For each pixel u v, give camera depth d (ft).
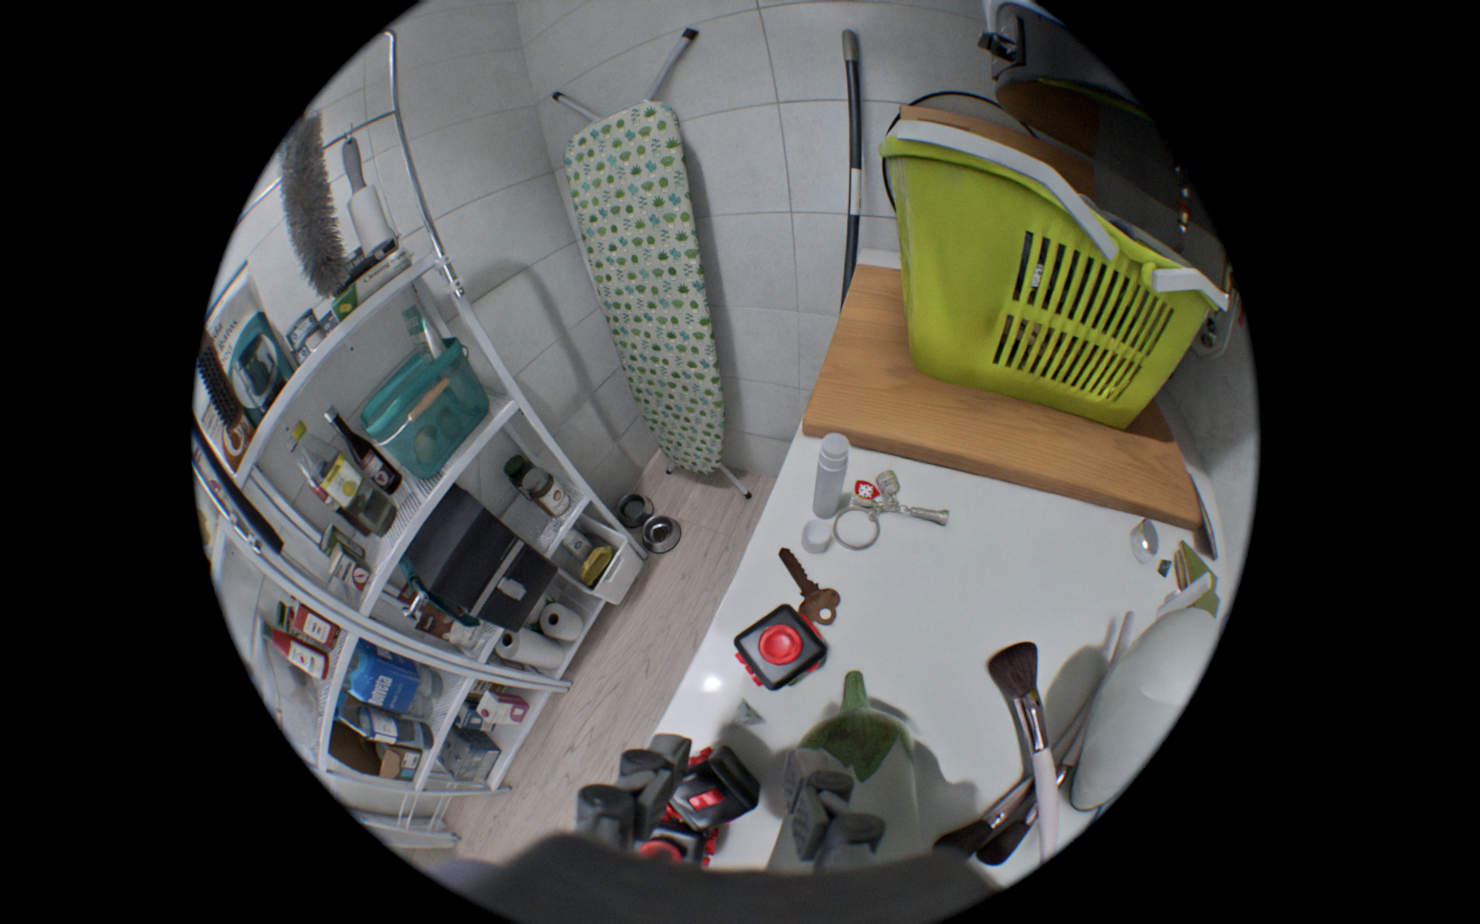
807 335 2.606
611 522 3.077
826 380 0.838
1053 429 0.584
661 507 4.340
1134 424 0.490
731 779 0.263
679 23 0.879
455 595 1.363
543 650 2.385
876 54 0.780
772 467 4.222
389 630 1.006
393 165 0.824
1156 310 0.220
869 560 0.563
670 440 3.724
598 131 1.529
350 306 0.763
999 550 0.498
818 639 0.399
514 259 2.215
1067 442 0.546
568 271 2.800
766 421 3.624
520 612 1.870
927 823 0.173
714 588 3.467
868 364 0.861
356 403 1.251
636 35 0.981
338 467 0.889
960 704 0.327
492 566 1.643
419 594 1.179
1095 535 0.417
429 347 1.379
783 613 0.432
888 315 1.042
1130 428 0.489
